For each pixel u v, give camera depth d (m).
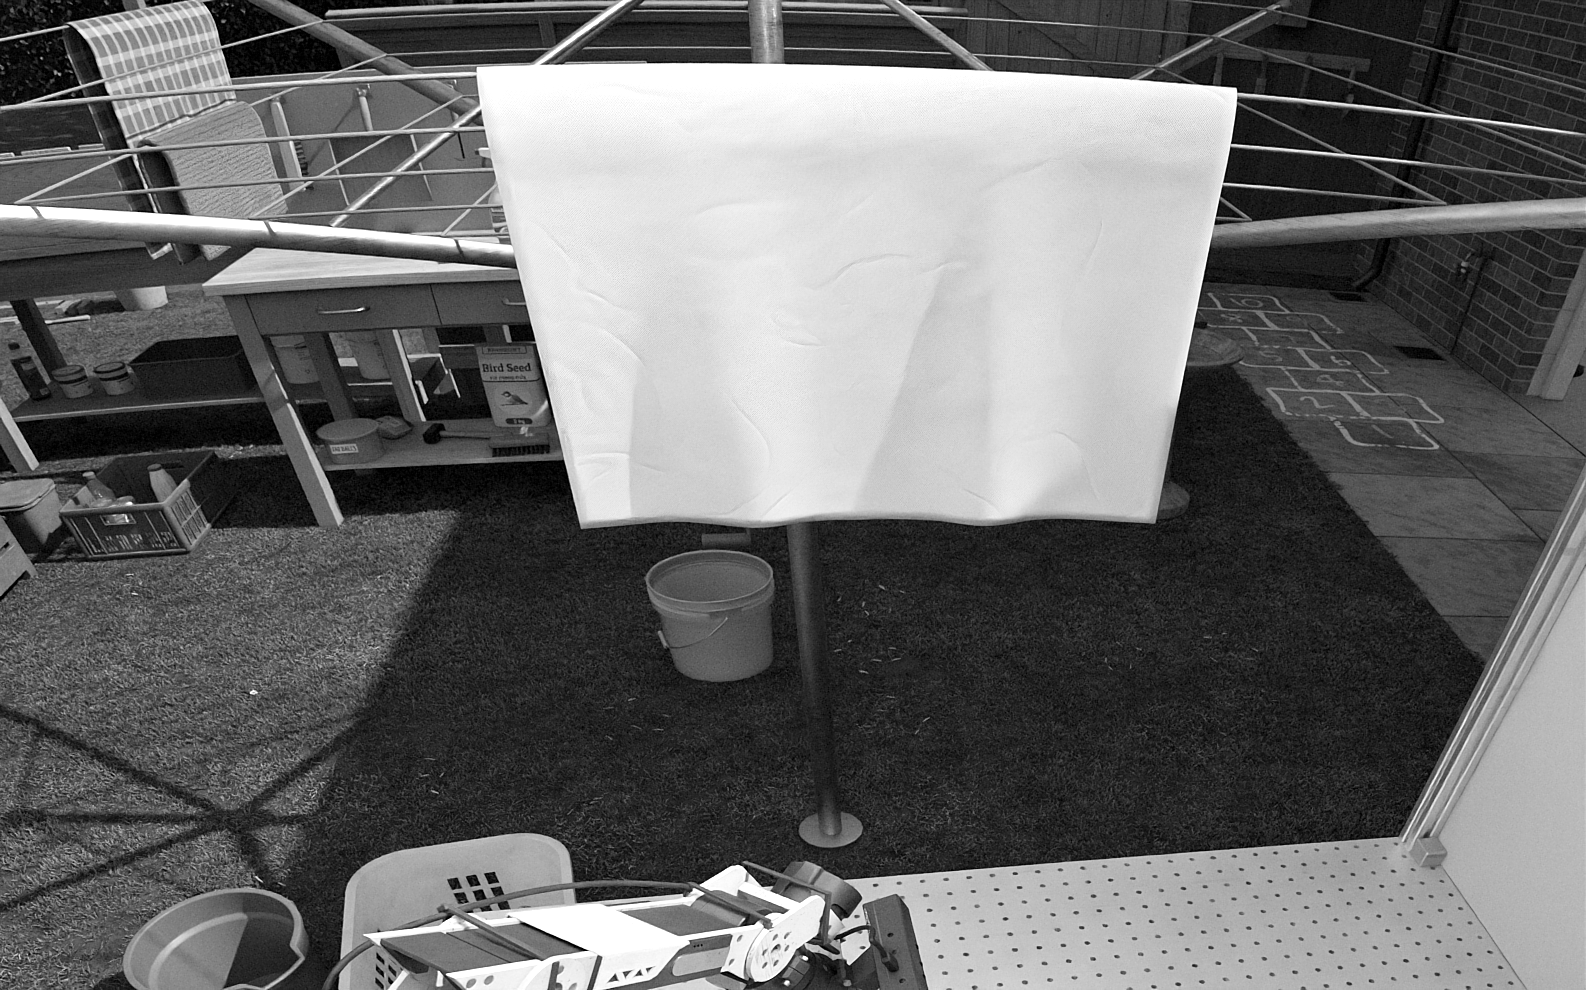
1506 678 1.078
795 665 2.925
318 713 2.667
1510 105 4.527
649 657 2.912
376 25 2.682
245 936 1.984
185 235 0.906
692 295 0.758
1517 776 1.122
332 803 2.440
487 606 3.047
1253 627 3.220
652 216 0.709
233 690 2.717
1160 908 1.206
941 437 0.886
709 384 0.815
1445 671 3.139
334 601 3.033
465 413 4.009
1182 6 4.903
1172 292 0.803
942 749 2.712
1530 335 4.714
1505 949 1.188
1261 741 2.827
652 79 0.639
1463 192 5.014
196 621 2.934
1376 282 5.987
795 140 0.679
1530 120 4.415
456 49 2.797
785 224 0.727
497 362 3.291
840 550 3.382
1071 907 1.197
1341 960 1.171
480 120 1.539
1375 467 4.161
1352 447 4.287
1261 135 5.514
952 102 0.674
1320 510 3.835
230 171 1.106
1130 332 0.828
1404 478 4.110
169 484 3.181
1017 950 1.152
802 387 0.834
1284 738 2.844
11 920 2.135
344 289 2.742
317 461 3.183
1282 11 1.856
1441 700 3.021
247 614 2.968
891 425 0.873
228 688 2.722
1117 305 0.809
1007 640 3.062
